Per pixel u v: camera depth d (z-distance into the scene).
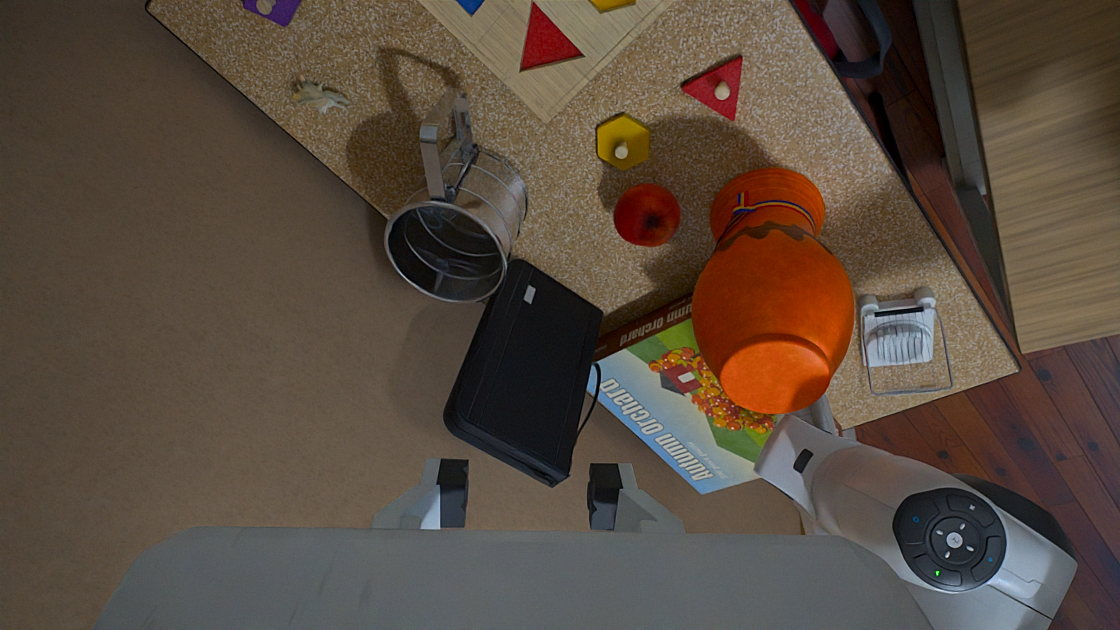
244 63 0.674
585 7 0.571
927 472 0.477
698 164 0.670
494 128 0.679
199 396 0.570
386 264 0.792
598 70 0.607
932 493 0.456
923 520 0.452
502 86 0.646
